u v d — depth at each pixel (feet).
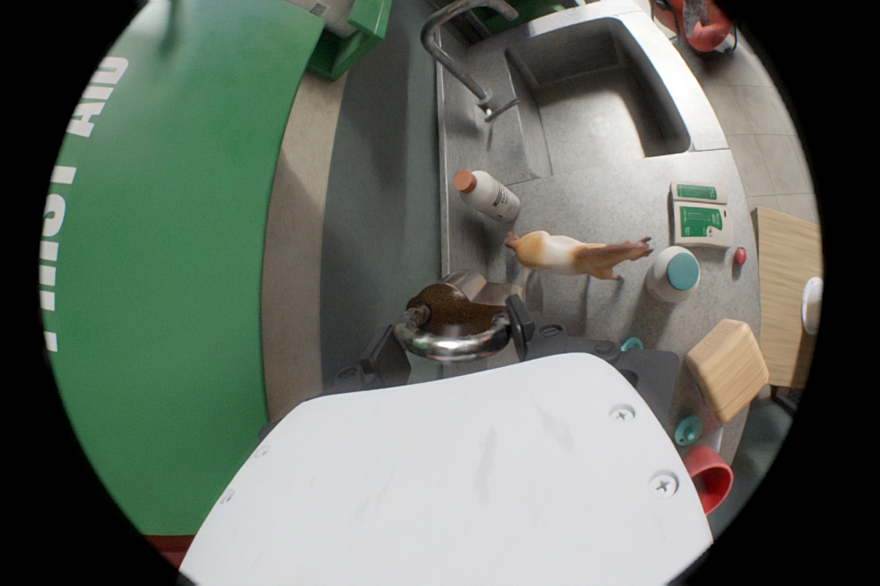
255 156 0.334
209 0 0.183
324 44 0.833
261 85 0.326
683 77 0.796
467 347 0.372
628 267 1.124
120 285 0.172
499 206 1.374
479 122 1.775
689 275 0.599
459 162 1.543
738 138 1.822
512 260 1.558
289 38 0.351
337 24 0.740
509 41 1.617
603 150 1.718
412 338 0.396
